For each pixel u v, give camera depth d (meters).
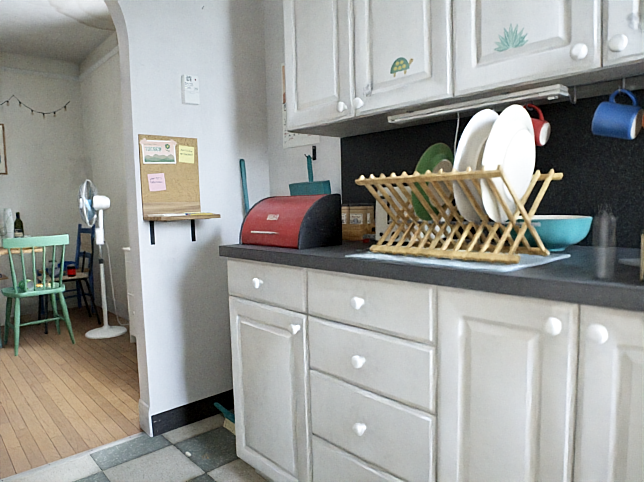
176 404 2.193
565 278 0.824
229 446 2.021
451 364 1.007
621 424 0.770
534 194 1.447
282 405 1.495
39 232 4.706
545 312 0.847
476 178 0.956
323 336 1.317
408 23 1.368
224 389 2.369
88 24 3.843
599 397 0.788
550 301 0.843
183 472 1.825
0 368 3.061
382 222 1.505
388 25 1.424
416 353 1.076
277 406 1.516
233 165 2.341
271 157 2.464
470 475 0.992
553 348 0.841
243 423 1.697
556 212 1.401
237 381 1.695
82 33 4.037
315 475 1.396
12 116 4.490
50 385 2.754
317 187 2.117
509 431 0.917
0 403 2.499
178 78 2.120
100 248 3.816
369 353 1.188
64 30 3.949
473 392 0.972
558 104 1.371
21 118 4.543
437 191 1.073
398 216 1.307
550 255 1.108
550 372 0.848
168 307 2.144
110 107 4.248
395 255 1.202
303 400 1.410
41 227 4.716
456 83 1.269
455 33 1.258
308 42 1.700
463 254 1.051
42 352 3.398
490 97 1.282
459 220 1.134
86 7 3.510
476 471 0.980
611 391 0.773
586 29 1.017
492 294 0.927
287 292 1.426
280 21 2.319
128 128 2.031
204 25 2.192
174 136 2.122
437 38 1.300
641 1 0.940
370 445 1.211
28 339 3.747
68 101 4.824
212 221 2.277
